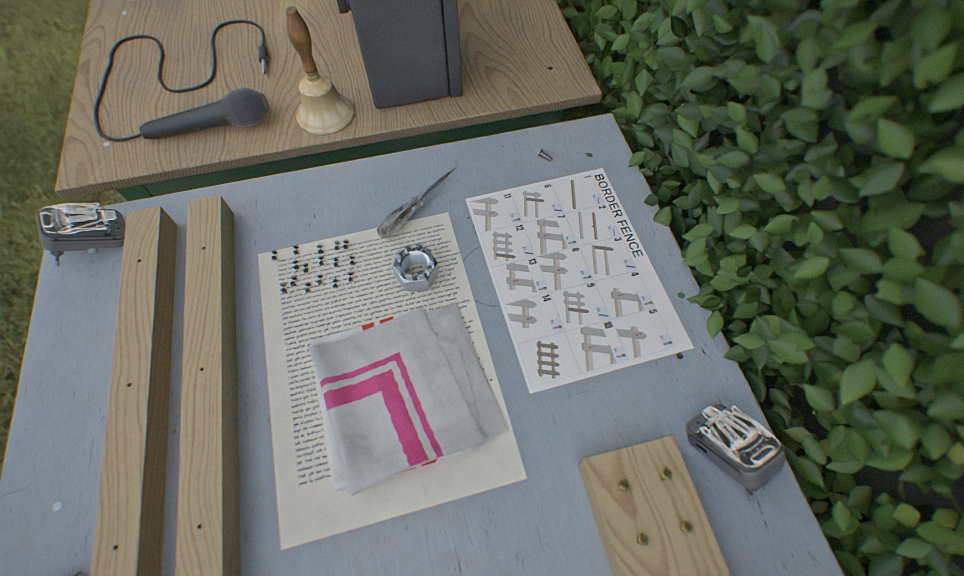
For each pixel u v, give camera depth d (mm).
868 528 535
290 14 619
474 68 805
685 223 675
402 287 622
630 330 594
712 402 554
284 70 805
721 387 562
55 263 633
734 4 513
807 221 513
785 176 515
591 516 502
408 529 497
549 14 868
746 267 555
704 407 552
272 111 763
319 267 635
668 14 687
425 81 734
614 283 623
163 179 721
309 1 887
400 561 484
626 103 781
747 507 505
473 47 829
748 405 552
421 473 521
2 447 1239
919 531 440
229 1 888
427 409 543
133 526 464
